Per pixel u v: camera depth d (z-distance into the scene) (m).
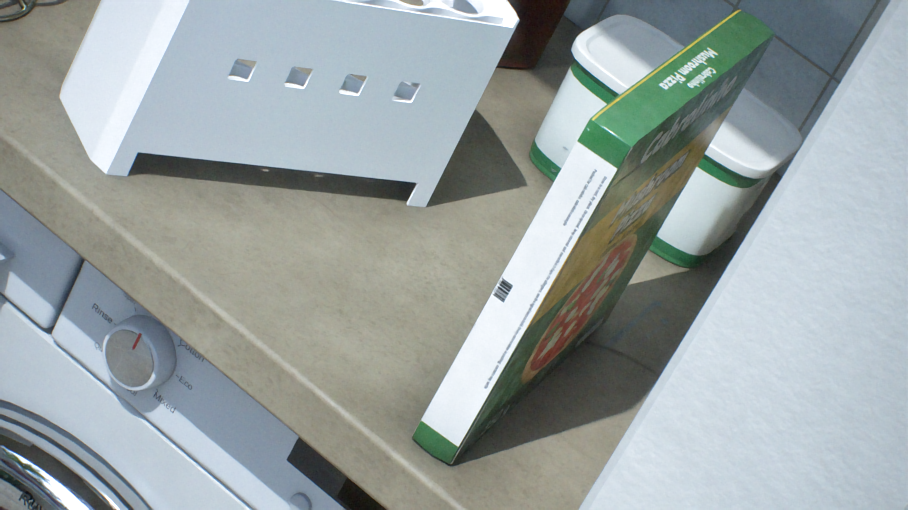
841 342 0.895
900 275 0.878
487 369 1.655
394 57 1.827
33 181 1.774
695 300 2.000
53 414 1.937
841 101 0.872
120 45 1.776
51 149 1.786
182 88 1.768
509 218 1.977
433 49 1.836
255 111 1.808
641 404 1.851
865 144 0.872
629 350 1.902
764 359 0.912
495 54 1.864
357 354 1.750
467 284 1.878
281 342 1.723
